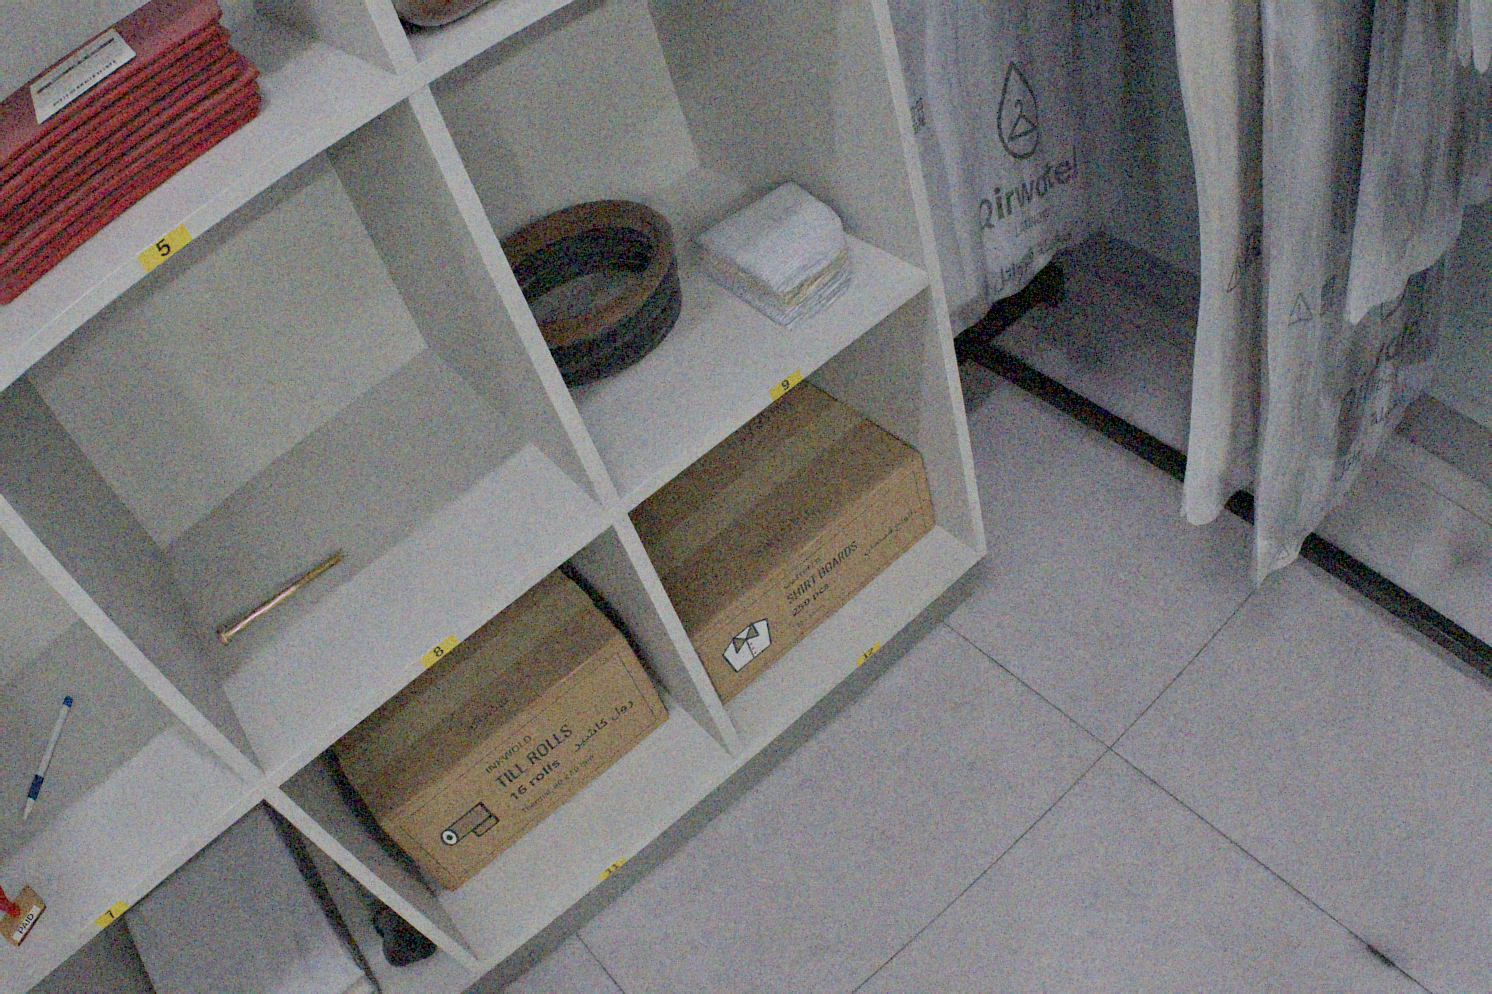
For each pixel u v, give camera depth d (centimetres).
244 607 101.5
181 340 102.2
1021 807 127.7
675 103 126.0
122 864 84.4
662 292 107.3
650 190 130.0
